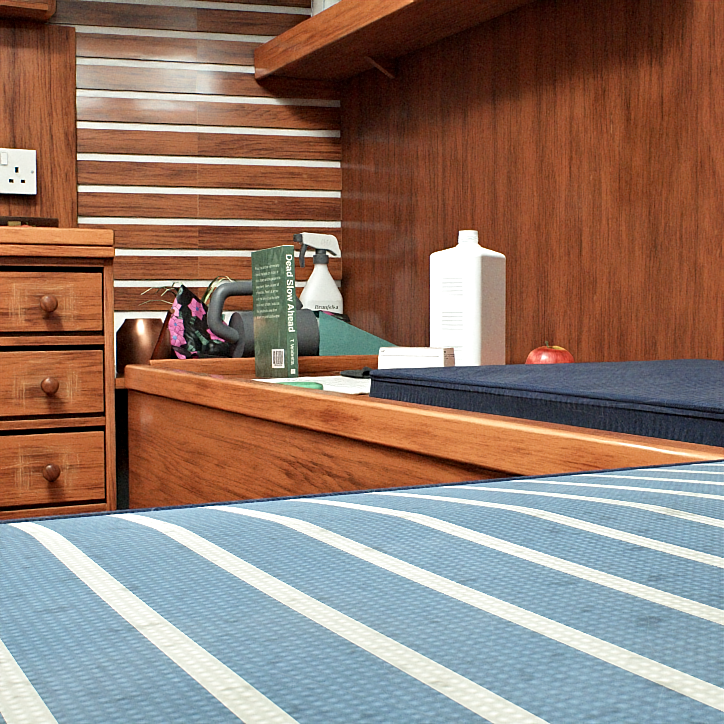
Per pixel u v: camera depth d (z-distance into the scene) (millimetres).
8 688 205
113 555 309
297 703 191
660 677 198
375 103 2269
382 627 234
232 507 399
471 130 1957
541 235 1784
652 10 1545
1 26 2184
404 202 2173
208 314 1976
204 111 2333
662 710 183
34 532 347
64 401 1772
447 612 243
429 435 956
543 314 1784
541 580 267
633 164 1587
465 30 1966
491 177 1906
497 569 279
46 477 1738
